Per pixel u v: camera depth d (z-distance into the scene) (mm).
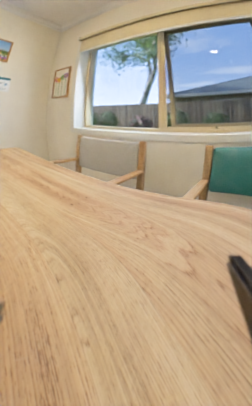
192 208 324
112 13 1828
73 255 227
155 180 1198
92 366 170
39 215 298
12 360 179
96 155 1037
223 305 191
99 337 178
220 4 1206
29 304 200
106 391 163
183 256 220
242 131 1110
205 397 162
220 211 306
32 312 195
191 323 181
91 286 200
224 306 190
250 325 55
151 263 213
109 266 212
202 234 249
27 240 255
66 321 186
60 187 418
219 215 293
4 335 189
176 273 205
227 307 190
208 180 682
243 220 280
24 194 369
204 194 660
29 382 170
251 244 241
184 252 224
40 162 650
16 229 276
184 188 1079
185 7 1307
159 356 170
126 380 165
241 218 284
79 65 1871
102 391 163
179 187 1098
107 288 198
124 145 992
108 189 443
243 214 295
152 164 1242
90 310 188
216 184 651
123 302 190
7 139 1507
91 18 2013
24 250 243
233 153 682
